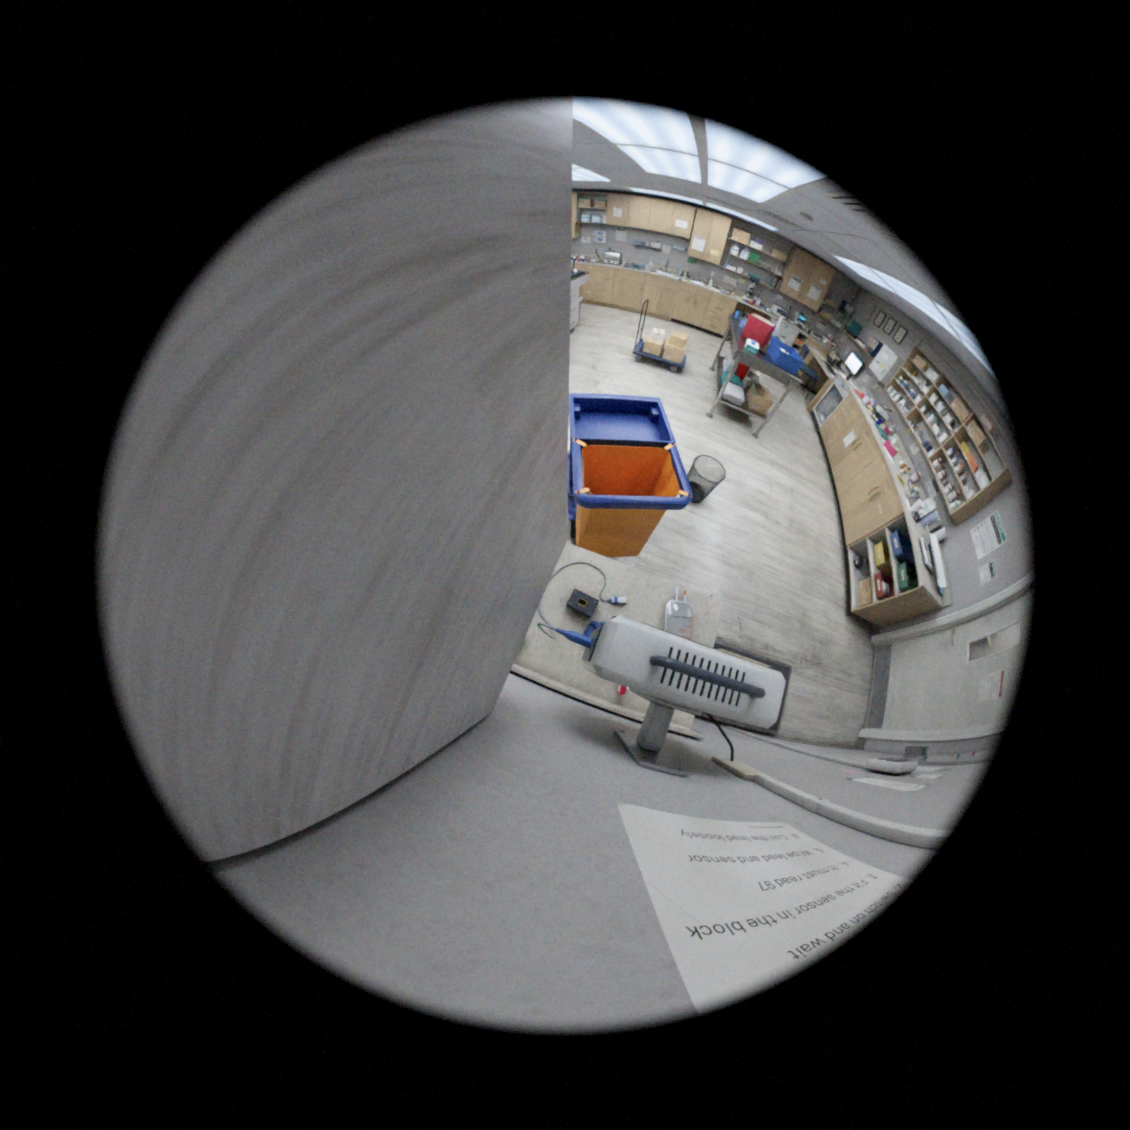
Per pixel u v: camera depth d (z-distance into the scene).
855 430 1.792
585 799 0.168
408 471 0.060
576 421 1.245
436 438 0.065
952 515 0.680
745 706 0.286
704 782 0.271
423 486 0.068
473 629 0.146
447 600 0.106
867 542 1.586
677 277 2.792
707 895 0.061
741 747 0.662
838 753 0.837
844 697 1.440
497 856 0.079
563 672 0.789
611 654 0.316
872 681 1.440
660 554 1.922
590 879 0.077
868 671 1.491
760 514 2.069
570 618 0.851
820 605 1.752
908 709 0.876
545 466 0.163
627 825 0.138
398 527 0.065
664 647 0.318
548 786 0.172
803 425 2.656
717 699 0.292
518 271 0.055
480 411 0.078
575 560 0.924
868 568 1.761
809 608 1.747
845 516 1.939
